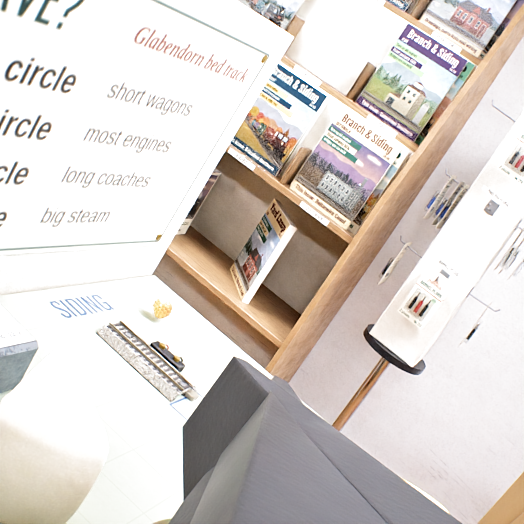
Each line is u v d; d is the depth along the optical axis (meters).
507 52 2.079
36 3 0.492
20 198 0.614
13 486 0.420
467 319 2.247
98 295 0.787
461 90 1.977
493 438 2.229
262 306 2.295
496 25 2.073
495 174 1.871
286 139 2.155
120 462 0.566
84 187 0.683
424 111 2.080
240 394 0.067
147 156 0.739
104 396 0.631
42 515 0.438
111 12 0.561
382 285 2.348
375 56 2.170
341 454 0.055
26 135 0.571
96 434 0.433
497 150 1.866
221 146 0.860
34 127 0.573
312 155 2.126
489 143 2.194
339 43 2.212
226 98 0.795
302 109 2.136
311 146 2.169
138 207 0.788
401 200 2.137
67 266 0.748
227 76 0.767
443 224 2.044
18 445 0.412
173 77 0.688
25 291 0.712
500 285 2.202
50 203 0.654
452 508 2.289
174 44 0.656
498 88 2.174
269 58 0.815
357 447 0.059
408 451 2.338
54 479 0.424
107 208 0.739
